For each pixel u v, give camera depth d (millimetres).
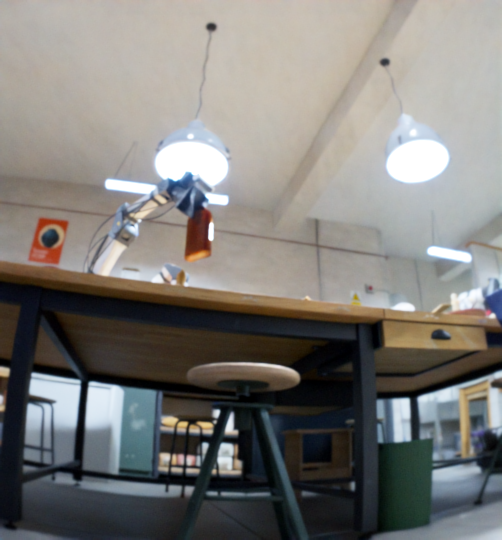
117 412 2969
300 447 2238
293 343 1633
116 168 4739
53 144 4294
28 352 1067
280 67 3390
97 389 2875
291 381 1093
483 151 4129
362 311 1331
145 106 3842
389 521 1152
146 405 3620
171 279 2059
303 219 5108
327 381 2403
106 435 2731
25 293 1136
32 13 2697
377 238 5805
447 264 6414
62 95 3629
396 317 1356
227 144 4366
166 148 2176
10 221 4522
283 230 5364
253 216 5414
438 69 3200
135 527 1223
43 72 3329
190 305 1260
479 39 2790
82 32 2968
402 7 2528
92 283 1146
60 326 1524
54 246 4548
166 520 1431
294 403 2297
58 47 3083
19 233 4493
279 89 3633
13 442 944
